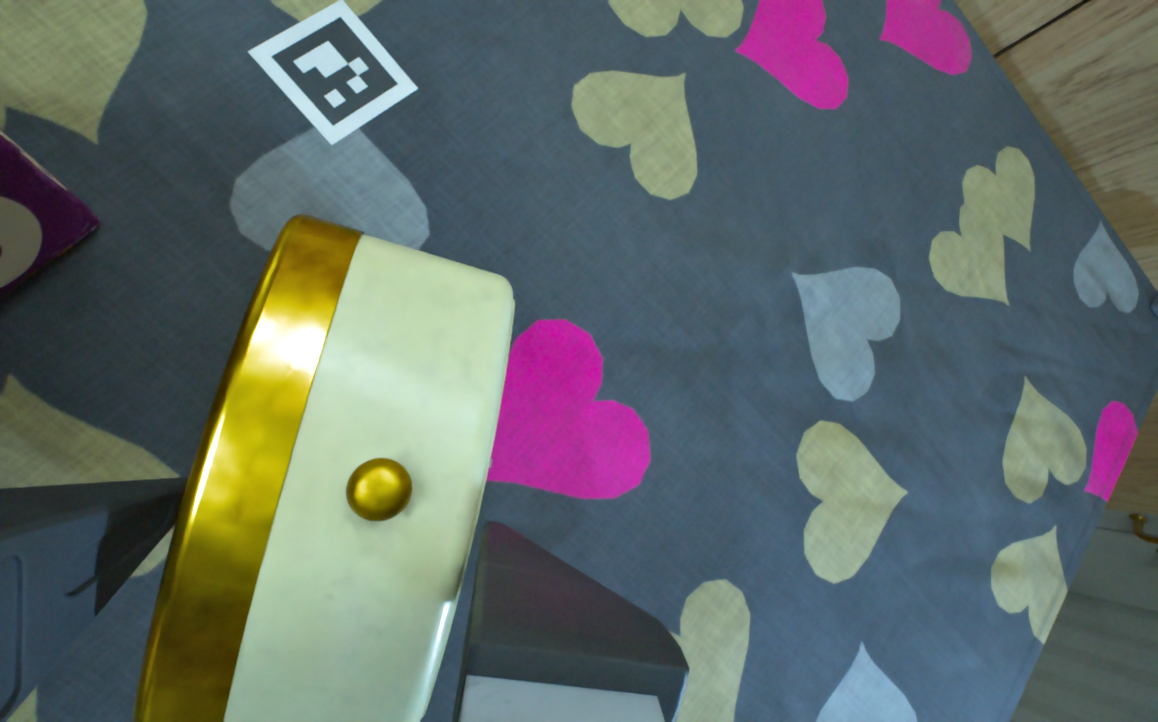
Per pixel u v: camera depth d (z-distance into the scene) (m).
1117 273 0.375
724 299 0.265
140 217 0.188
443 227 0.223
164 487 0.103
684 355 0.255
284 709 0.097
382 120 0.219
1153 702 0.916
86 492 0.091
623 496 0.237
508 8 0.243
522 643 0.063
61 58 0.186
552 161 0.242
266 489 0.092
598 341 0.241
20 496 0.083
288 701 0.096
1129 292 0.378
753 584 0.254
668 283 0.256
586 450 0.234
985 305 0.327
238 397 0.092
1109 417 0.356
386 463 0.093
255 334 0.095
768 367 0.270
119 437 0.180
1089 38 0.376
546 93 0.245
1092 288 0.364
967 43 0.347
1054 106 0.416
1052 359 0.343
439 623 0.101
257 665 0.093
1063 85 0.403
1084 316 0.358
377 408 0.100
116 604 0.175
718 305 0.264
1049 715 1.002
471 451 0.104
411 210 0.220
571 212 0.243
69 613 0.082
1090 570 1.025
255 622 0.092
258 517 0.091
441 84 0.229
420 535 0.100
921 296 0.310
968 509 0.305
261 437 0.092
